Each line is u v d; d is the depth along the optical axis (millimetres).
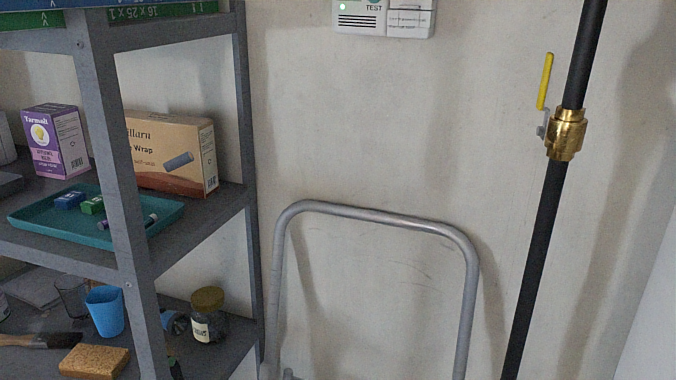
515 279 807
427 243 838
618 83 640
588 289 770
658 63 616
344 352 1012
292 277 979
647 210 691
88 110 540
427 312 897
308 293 981
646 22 603
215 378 899
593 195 709
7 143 976
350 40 742
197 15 706
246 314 1070
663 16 595
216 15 715
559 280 781
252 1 772
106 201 590
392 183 815
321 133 824
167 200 796
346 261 915
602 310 776
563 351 831
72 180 913
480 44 680
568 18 630
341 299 957
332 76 776
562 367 844
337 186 855
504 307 836
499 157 735
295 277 976
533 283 684
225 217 825
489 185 758
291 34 772
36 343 952
